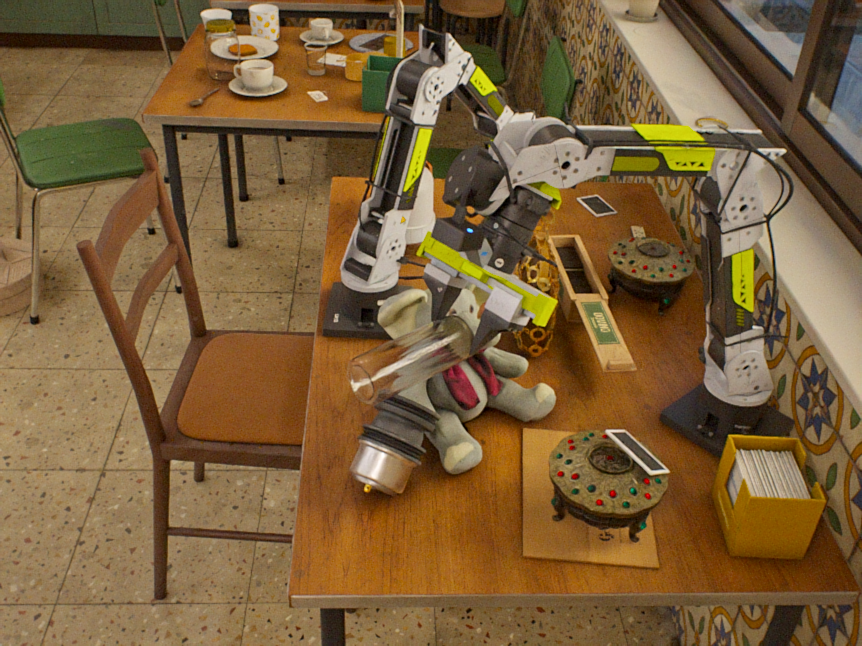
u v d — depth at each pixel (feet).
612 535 3.861
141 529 6.961
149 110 7.316
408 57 4.803
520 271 4.721
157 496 5.862
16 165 8.257
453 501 3.999
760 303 5.041
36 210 8.466
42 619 6.277
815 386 4.396
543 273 4.582
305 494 3.997
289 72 8.124
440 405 4.291
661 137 3.454
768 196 5.235
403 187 4.722
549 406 4.393
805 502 3.618
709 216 3.787
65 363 8.551
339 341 4.913
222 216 10.936
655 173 3.416
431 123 4.683
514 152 3.367
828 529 3.955
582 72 9.586
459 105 14.045
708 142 3.369
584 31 9.511
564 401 4.583
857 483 4.001
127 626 6.260
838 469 4.168
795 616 3.937
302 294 9.650
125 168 8.661
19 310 9.208
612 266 5.171
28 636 6.164
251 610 6.406
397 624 6.362
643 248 5.206
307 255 10.292
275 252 10.317
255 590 6.546
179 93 7.628
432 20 16.197
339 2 9.881
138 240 10.407
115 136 9.141
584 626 6.411
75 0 14.764
